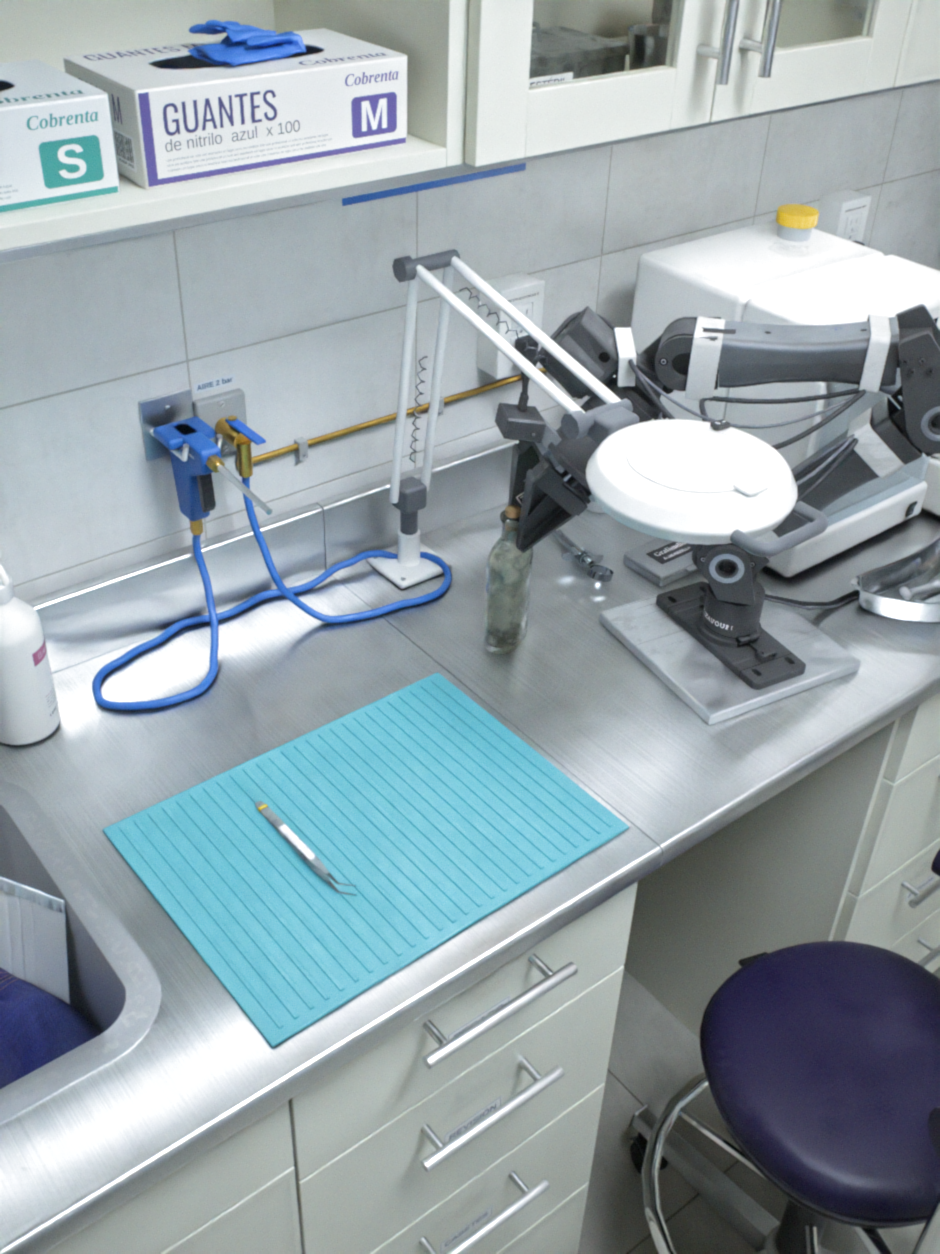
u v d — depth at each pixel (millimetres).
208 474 1301
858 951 1519
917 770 1566
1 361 1187
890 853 1654
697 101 1179
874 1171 1285
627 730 1312
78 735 1276
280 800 1204
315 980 1033
